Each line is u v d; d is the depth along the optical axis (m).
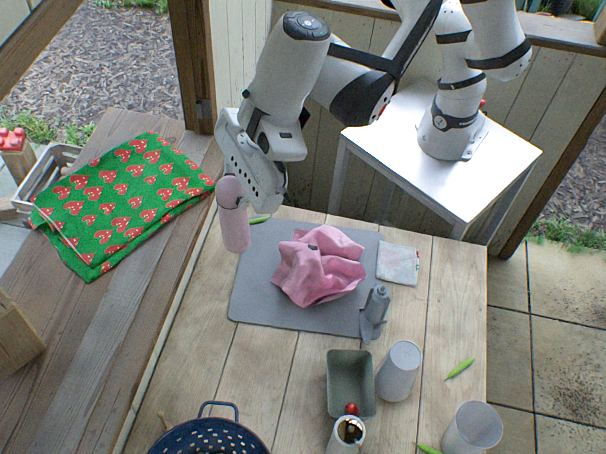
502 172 1.488
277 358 1.175
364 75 0.796
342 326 1.225
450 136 1.449
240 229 1.002
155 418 1.085
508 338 2.125
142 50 3.049
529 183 1.980
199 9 0.988
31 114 2.695
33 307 0.962
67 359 0.910
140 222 1.064
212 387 1.129
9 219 2.317
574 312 2.211
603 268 2.349
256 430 1.083
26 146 2.260
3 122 2.653
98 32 3.116
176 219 1.087
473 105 1.374
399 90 1.781
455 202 1.414
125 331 0.939
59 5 0.552
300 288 1.249
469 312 1.270
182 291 1.254
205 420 0.982
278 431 1.084
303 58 0.739
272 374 1.153
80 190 1.112
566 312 2.209
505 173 1.486
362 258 1.337
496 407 1.959
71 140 2.590
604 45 1.506
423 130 1.510
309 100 1.891
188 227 1.084
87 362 0.902
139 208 1.088
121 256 1.024
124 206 1.095
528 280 2.293
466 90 1.337
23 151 2.234
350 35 1.661
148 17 3.229
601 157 2.759
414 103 1.636
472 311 1.272
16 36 0.499
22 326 0.836
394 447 1.079
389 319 1.246
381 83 0.798
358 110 0.805
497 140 1.562
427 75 1.714
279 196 0.845
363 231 1.386
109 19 3.196
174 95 2.840
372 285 1.293
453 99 1.363
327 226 1.303
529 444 1.889
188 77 1.104
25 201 2.229
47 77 2.862
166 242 1.054
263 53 0.765
